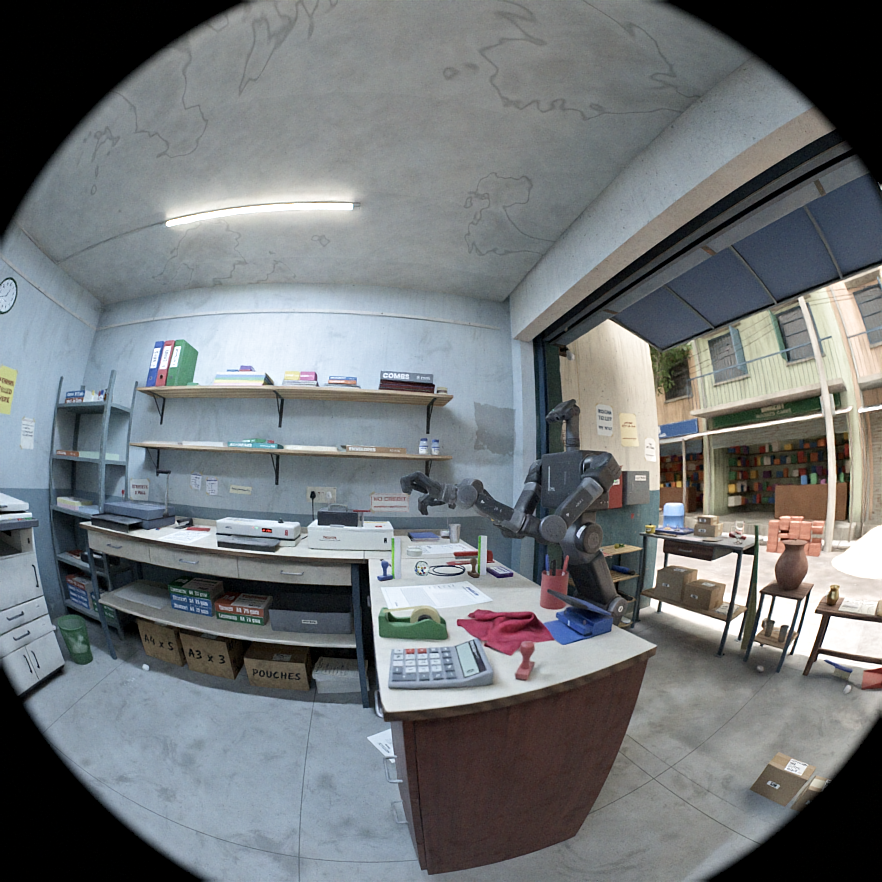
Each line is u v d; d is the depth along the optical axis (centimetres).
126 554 103.4
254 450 160.0
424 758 38.7
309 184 108.8
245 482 178.7
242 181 94.1
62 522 112.9
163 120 35.6
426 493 109.1
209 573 118.0
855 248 44.2
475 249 171.3
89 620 105.7
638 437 261.9
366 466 200.3
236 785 53.2
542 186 115.6
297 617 137.8
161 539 112.1
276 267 173.3
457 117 78.5
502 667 52.1
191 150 61.5
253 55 27.5
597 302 159.2
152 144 44.5
